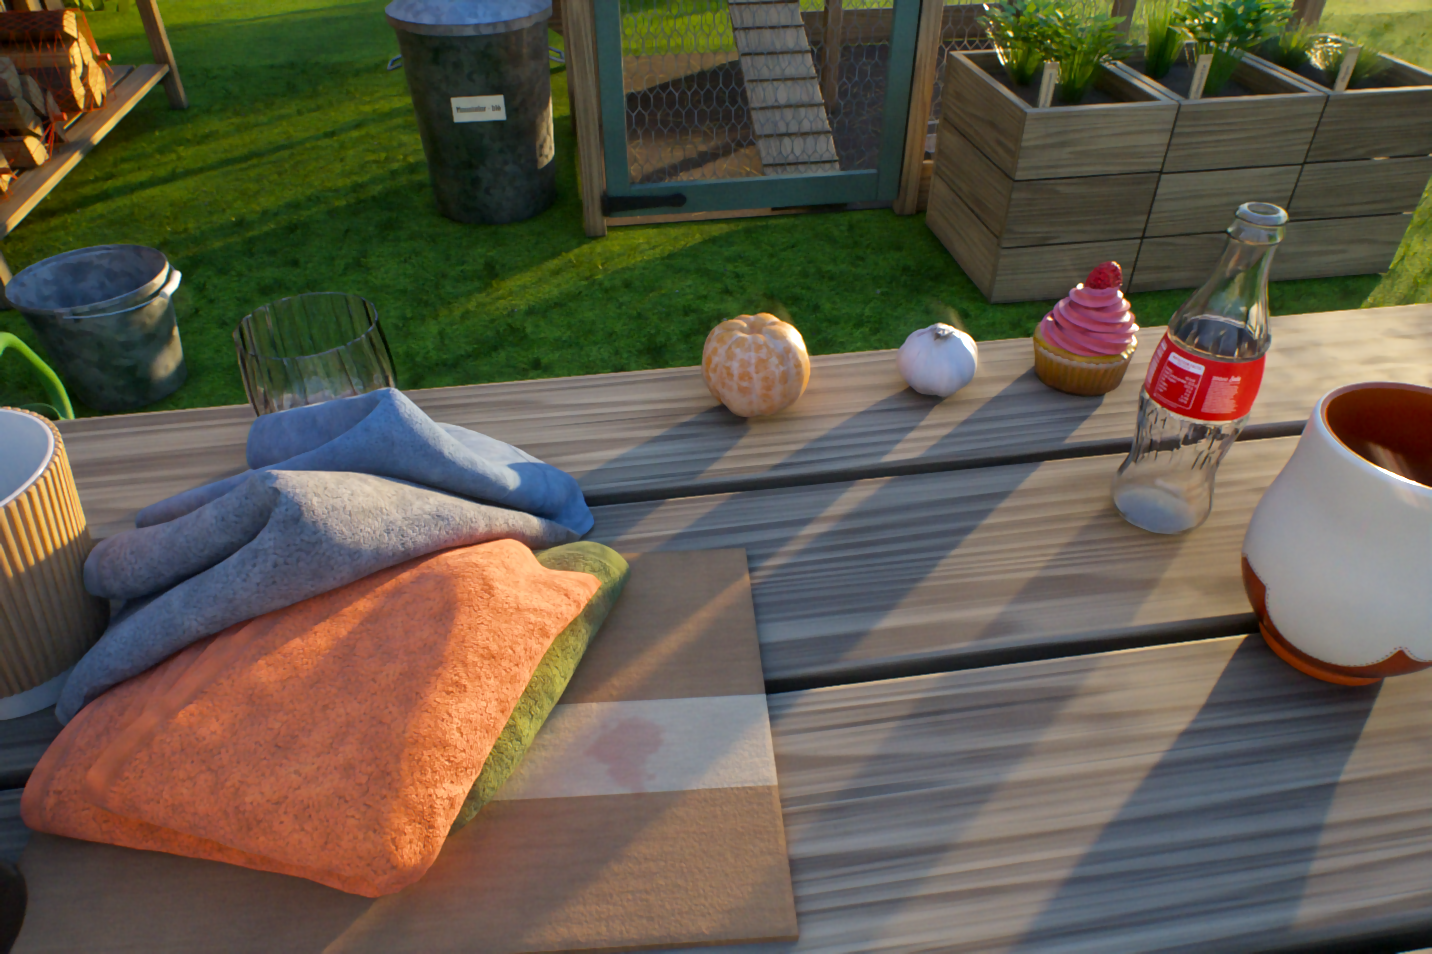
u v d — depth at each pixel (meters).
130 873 0.376
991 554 0.522
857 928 0.361
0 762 0.421
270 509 0.403
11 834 0.394
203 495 0.465
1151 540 0.530
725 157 3.104
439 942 0.354
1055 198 2.178
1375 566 0.393
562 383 0.657
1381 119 2.183
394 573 0.425
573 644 0.441
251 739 0.359
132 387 1.965
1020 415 0.623
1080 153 2.122
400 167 3.063
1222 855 0.383
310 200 2.857
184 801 0.348
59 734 0.398
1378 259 2.411
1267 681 0.452
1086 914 0.365
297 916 0.362
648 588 0.497
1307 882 0.374
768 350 0.585
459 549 0.444
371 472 0.457
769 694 0.449
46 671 0.432
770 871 0.375
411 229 2.689
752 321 0.609
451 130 2.546
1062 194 2.175
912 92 2.534
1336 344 0.691
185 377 2.083
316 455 0.443
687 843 0.384
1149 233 2.268
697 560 0.513
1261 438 0.617
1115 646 0.481
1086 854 0.384
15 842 0.391
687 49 4.135
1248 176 2.218
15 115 2.557
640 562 0.512
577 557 0.472
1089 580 0.505
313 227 2.704
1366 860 0.381
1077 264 2.290
